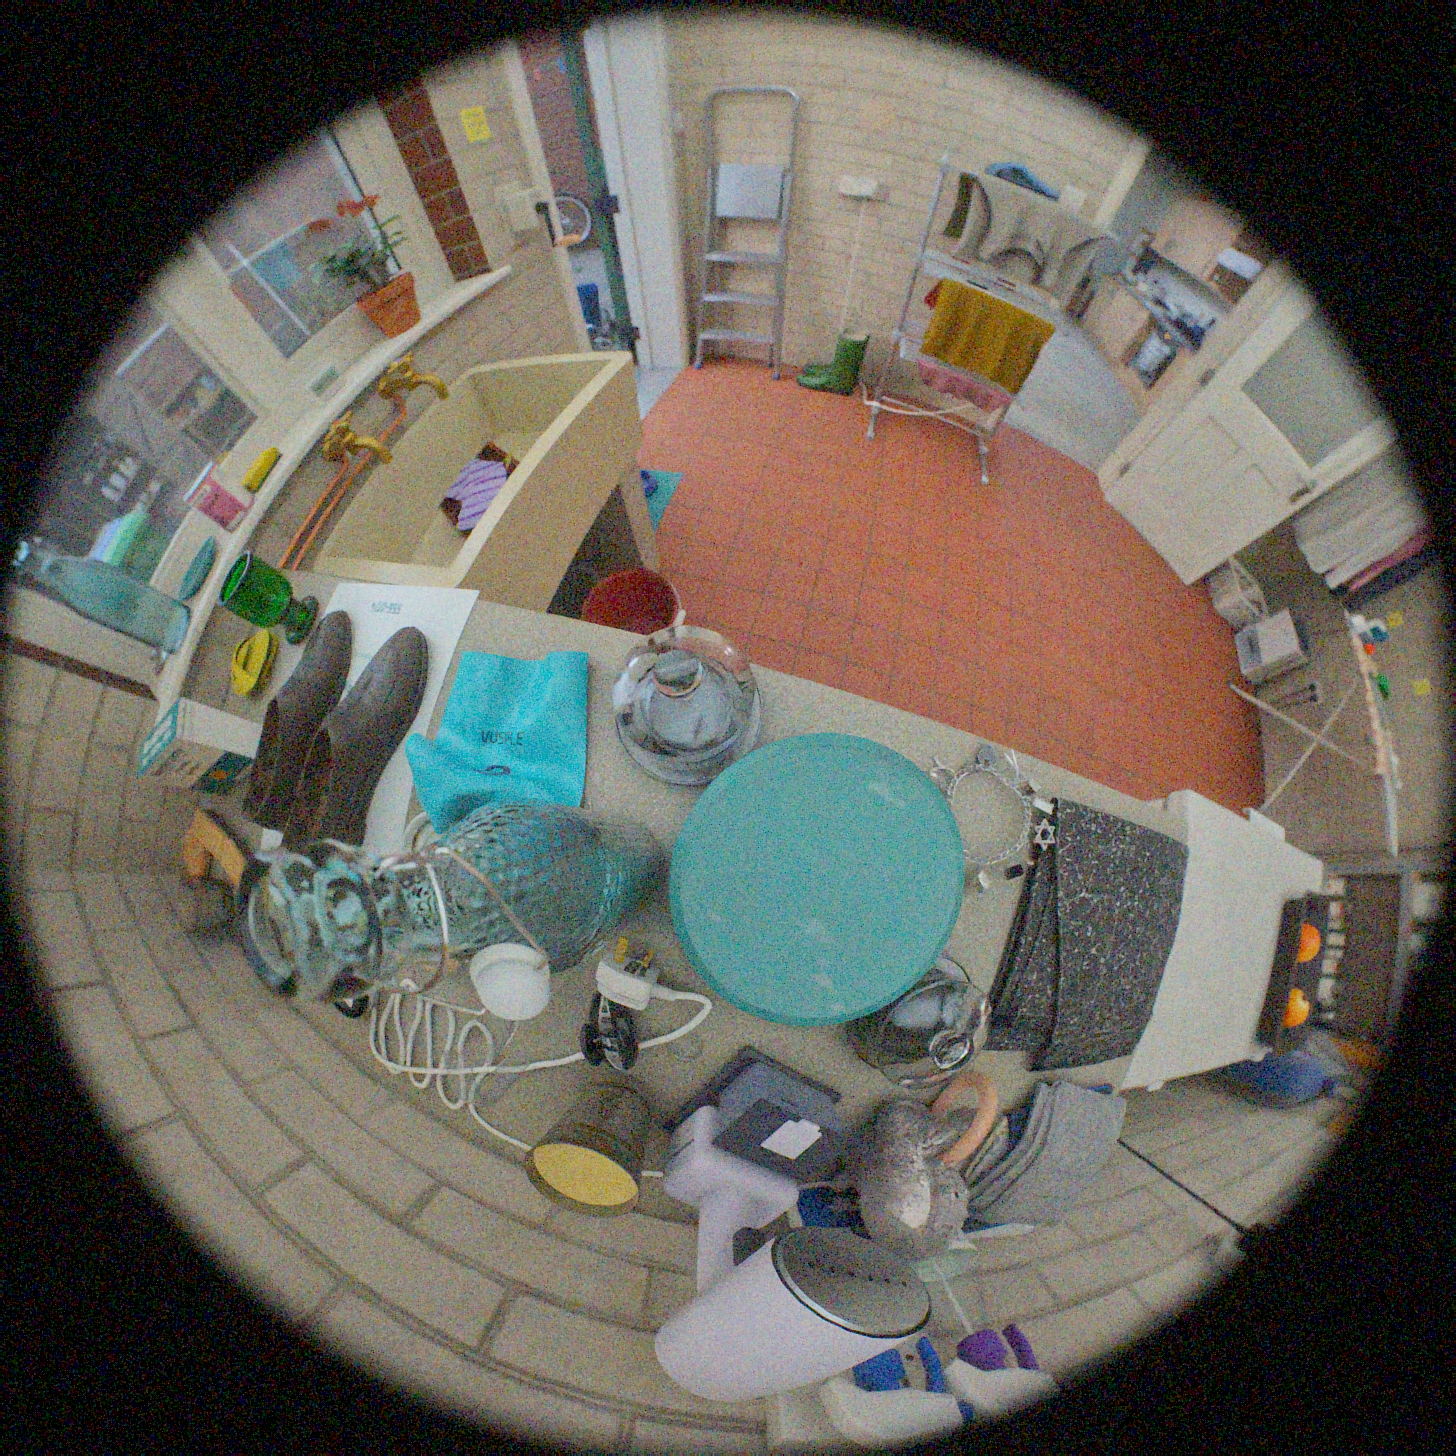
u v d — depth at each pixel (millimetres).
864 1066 307
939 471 1550
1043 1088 270
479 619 403
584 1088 302
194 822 314
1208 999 318
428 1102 285
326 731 324
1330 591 640
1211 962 334
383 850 349
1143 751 1268
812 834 270
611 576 1163
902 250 887
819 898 261
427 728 377
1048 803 335
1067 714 1304
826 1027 318
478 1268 124
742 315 1474
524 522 569
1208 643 1396
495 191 323
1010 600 1404
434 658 393
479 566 509
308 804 313
